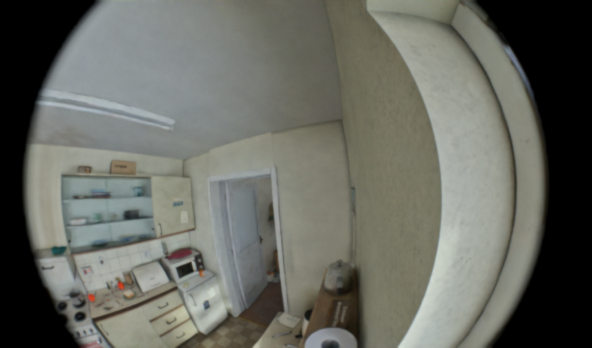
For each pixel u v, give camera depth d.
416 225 0.100
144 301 0.655
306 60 0.495
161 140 1.064
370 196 0.339
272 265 3.084
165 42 0.245
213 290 1.436
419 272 0.080
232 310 1.554
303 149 1.229
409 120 0.096
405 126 0.107
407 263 0.108
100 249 0.518
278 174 1.310
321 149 1.174
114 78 0.239
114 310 0.326
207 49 0.359
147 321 0.576
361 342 0.199
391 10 0.057
